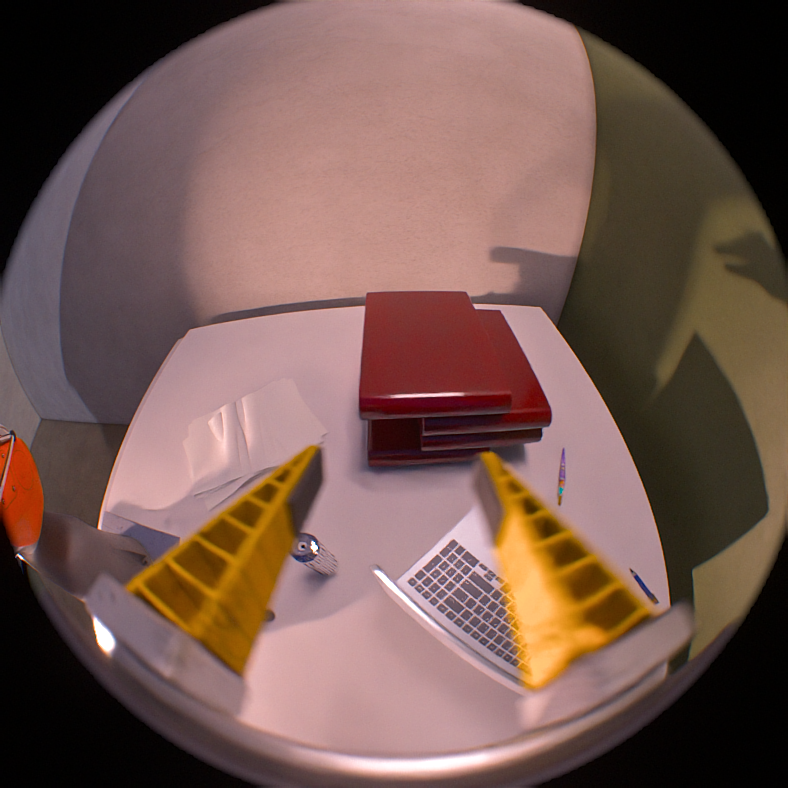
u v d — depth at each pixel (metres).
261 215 0.709
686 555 0.321
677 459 0.442
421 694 0.249
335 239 0.805
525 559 0.052
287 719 0.188
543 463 0.522
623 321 0.653
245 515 0.062
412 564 0.407
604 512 0.434
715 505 0.272
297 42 0.217
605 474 0.490
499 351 0.536
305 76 0.357
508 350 0.538
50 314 0.630
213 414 0.599
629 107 0.198
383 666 0.287
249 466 0.507
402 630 0.331
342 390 0.659
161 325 0.947
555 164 0.579
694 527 0.326
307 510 0.078
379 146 0.585
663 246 0.405
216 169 0.547
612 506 0.440
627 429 0.665
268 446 0.538
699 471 0.354
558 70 0.257
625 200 0.482
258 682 0.236
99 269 0.639
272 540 0.057
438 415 0.410
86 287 0.666
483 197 0.705
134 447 0.530
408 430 0.528
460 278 0.924
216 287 0.873
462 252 0.852
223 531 0.053
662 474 0.494
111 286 0.729
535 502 0.067
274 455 0.526
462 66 0.345
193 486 0.473
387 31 0.224
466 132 0.542
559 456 0.530
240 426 0.573
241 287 0.891
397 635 0.326
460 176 0.657
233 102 0.366
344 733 0.182
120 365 1.067
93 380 1.112
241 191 0.631
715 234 0.198
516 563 0.056
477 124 0.517
